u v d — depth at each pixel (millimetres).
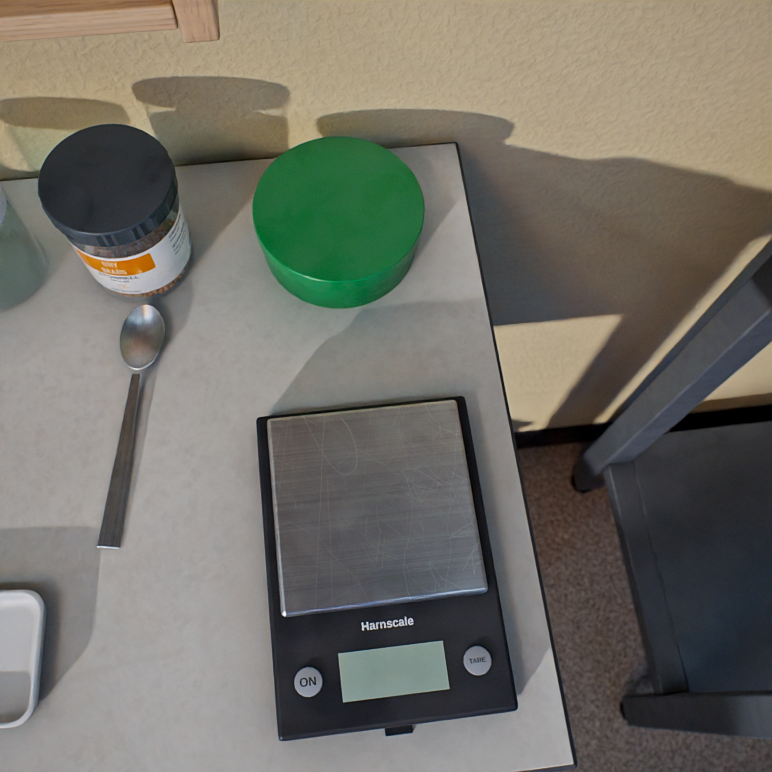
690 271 881
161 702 461
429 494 479
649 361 1130
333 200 537
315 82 546
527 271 836
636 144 654
